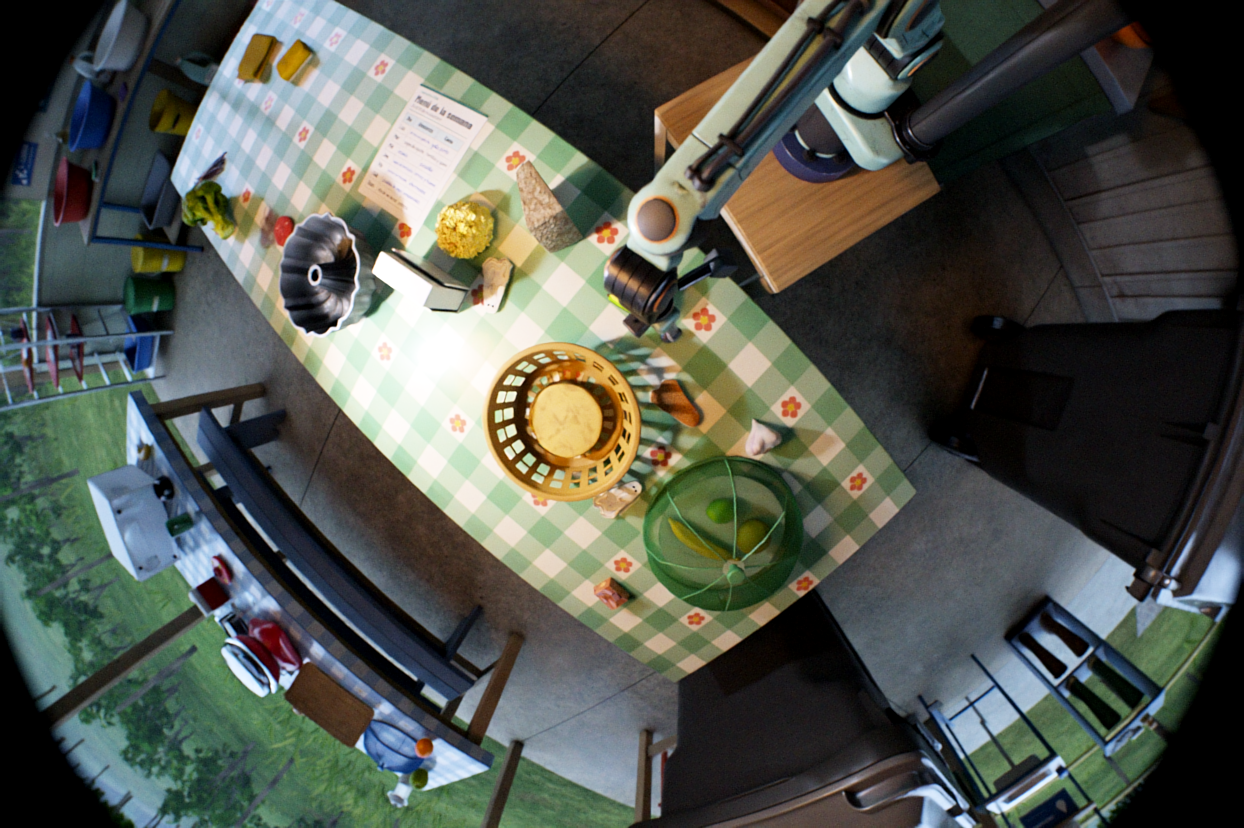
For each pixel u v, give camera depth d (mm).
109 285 1230
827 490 660
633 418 585
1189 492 268
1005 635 1497
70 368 1156
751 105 159
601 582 759
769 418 642
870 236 1175
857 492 653
